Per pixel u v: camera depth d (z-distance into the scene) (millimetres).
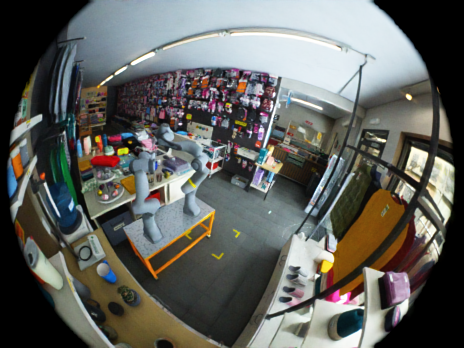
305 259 1301
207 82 2973
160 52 1764
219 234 2023
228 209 2601
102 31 428
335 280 559
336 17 277
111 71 2466
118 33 667
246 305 1090
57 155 465
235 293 1223
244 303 1113
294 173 4257
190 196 1413
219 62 2359
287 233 2293
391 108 794
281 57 1469
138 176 847
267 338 498
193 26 940
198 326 769
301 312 705
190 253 1606
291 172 4299
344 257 631
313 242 1564
